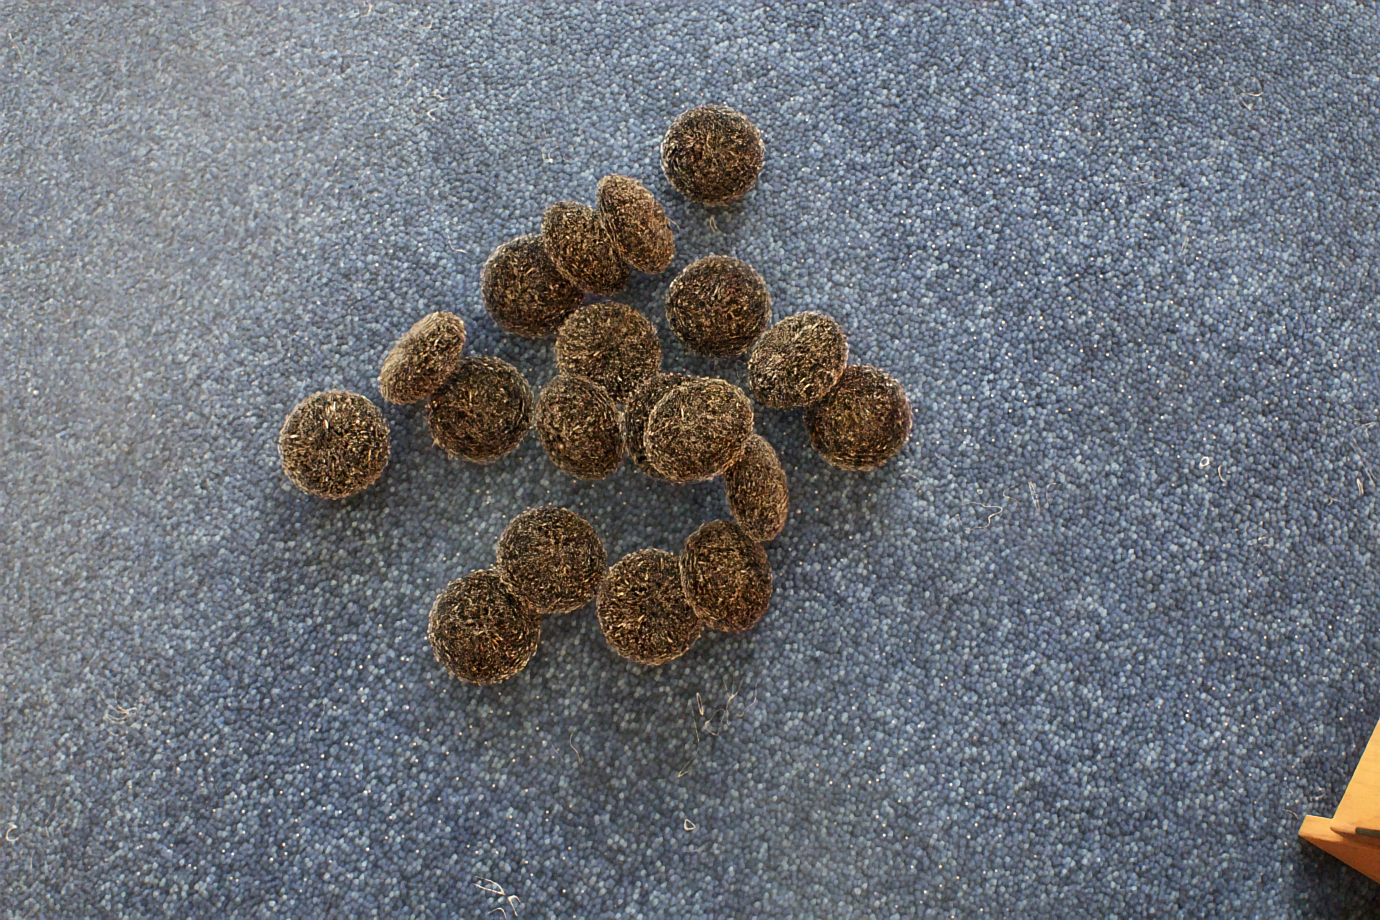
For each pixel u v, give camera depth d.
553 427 0.951
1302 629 0.955
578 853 0.927
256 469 0.993
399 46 1.073
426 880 0.924
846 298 1.018
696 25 1.073
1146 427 0.991
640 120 1.055
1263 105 1.051
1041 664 0.952
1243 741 0.938
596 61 1.067
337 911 0.920
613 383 0.972
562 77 1.064
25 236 1.041
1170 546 0.971
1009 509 0.978
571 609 0.927
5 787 0.941
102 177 1.051
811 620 0.962
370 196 1.043
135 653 0.963
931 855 0.923
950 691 0.949
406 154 1.051
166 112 1.063
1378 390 0.996
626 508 0.983
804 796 0.933
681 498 0.984
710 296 0.977
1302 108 1.050
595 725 0.947
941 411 0.996
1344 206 1.030
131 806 0.938
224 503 0.988
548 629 0.963
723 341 0.982
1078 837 0.925
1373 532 0.971
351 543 0.979
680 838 0.928
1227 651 0.952
